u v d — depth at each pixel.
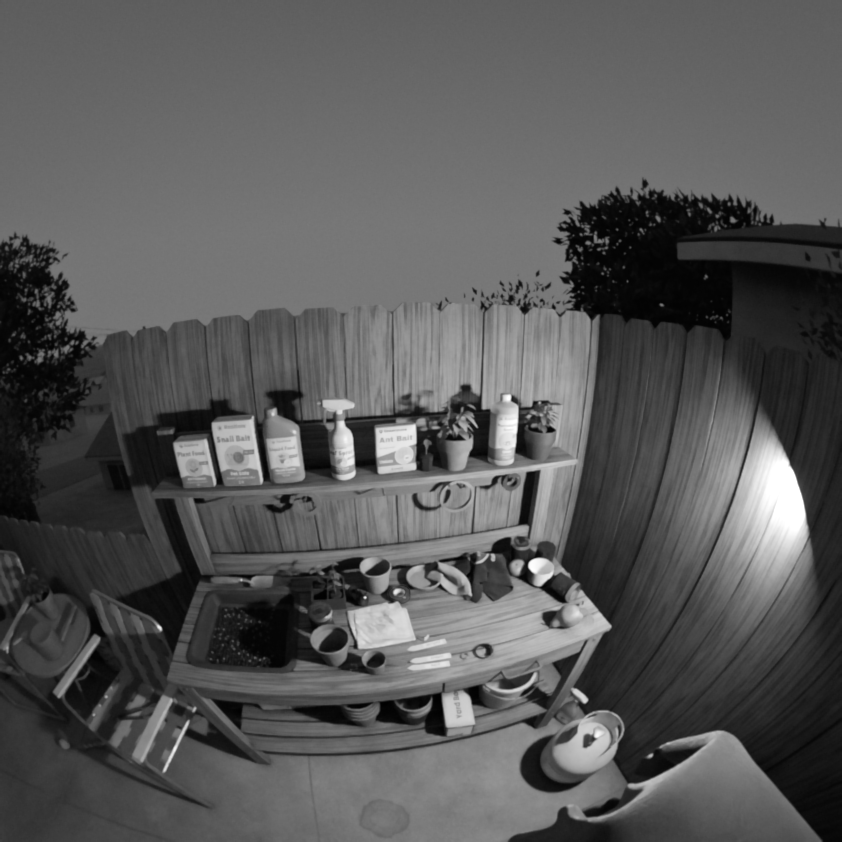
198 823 0.436
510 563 1.218
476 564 1.218
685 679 0.698
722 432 0.722
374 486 1.004
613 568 1.190
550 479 1.292
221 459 0.909
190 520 1.030
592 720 0.923
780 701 0.295
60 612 0.811
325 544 1.259
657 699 0.790
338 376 1.087
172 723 0.725
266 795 0.734
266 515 1.171
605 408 1.246
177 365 0.950
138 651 0.846
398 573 1.234
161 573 1.142
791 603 0.403
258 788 0.760
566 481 1.417
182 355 0.946
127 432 0.959
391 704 1.191
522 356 1.205
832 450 0.357
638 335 1.029
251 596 1.059
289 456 0.953
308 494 1.076
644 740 0.759
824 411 0.382
